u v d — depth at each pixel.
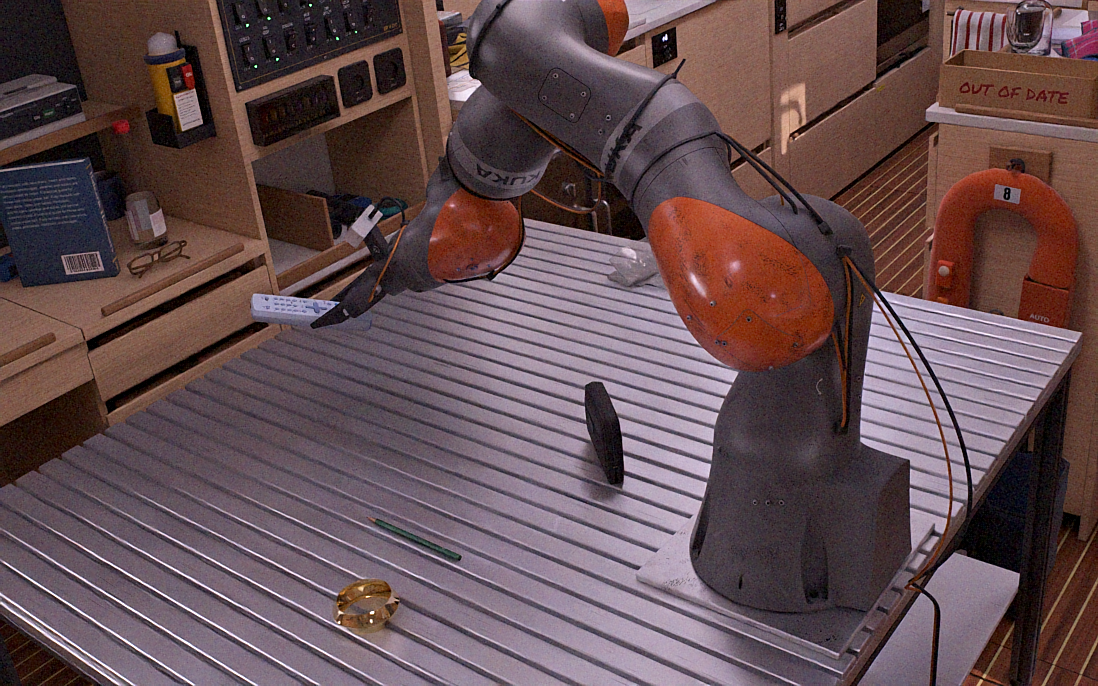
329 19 2.421
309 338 2.124
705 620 1.374
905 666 1.950
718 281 1.195
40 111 2.359
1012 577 2.114
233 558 1.565
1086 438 2.433
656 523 1.541
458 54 2.952
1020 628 2.123
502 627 1.393
